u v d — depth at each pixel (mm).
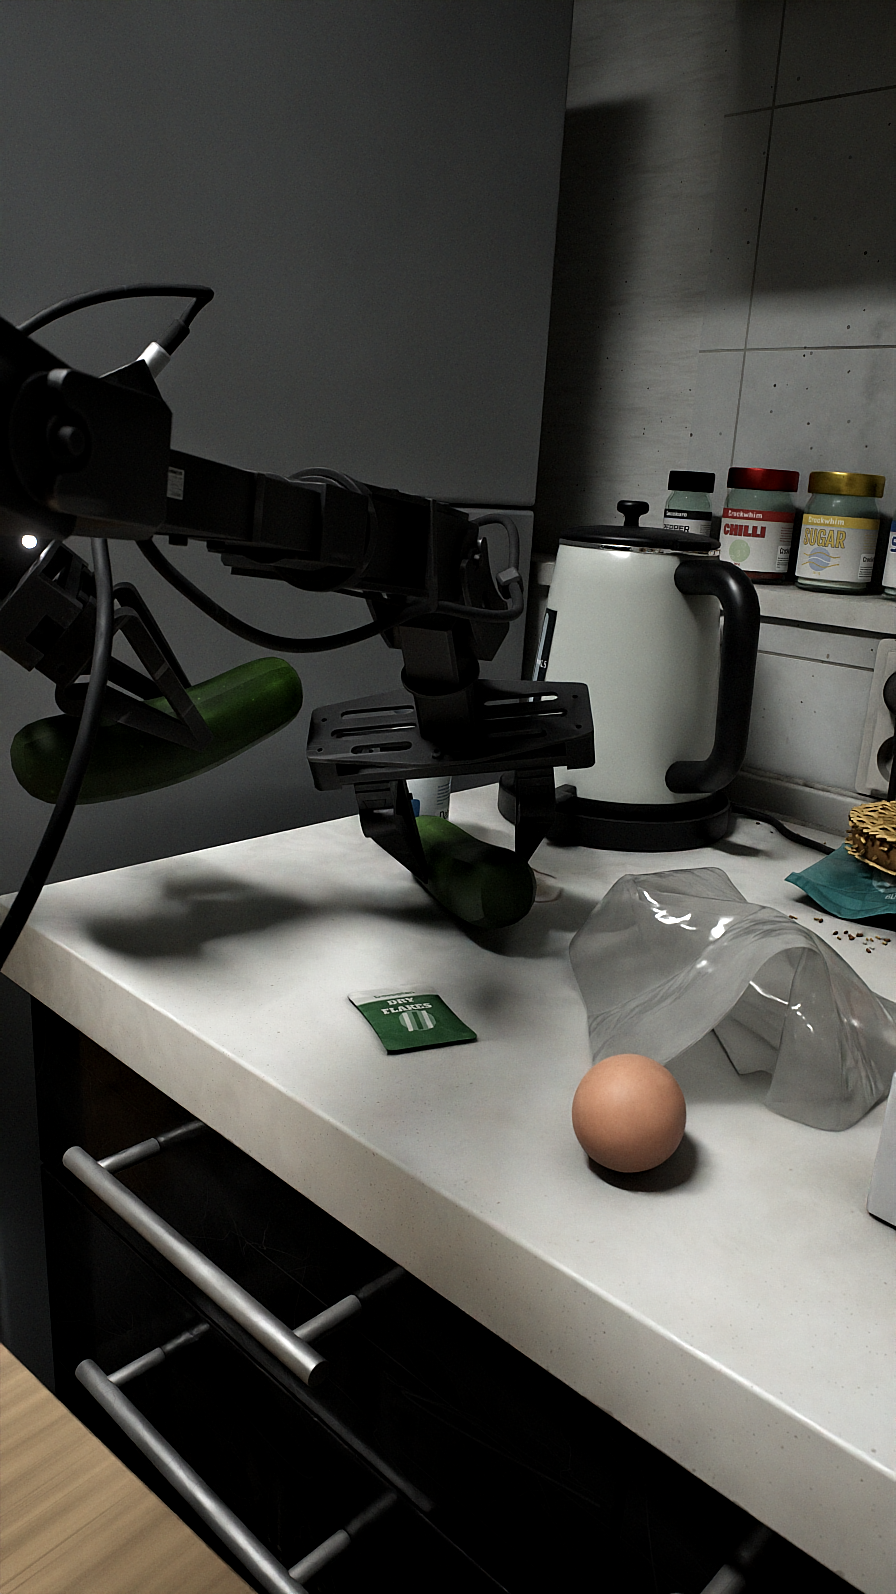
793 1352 330
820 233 921
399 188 801
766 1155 431
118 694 507
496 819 848
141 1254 627
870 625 824
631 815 794
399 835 611
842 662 850
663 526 991
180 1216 581
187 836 804
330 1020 519
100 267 655
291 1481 548
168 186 673
